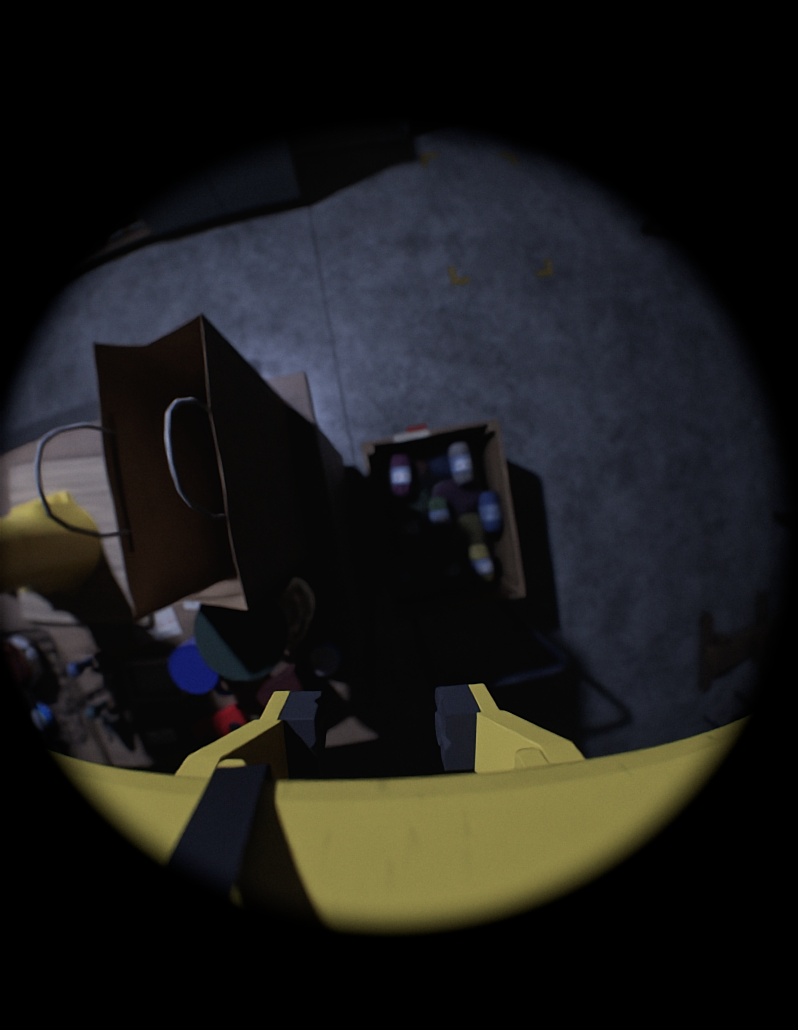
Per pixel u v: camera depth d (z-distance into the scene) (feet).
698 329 4.880
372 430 4.832
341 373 4.755
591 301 4.793
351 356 4.742
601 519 5.056
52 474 1.840
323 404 4.780
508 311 4.767
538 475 4.968
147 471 1.163
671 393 4.947
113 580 1.904
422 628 5.082
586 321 4.815
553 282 4.753
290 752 0.291
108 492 1.864
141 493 1.084
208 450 1.674
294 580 1.671
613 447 4.978
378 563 4.982
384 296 4.690
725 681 5.398
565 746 0.236
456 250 4.669
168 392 1.355
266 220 4.529
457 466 3.735
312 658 1.916
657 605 5.205
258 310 4.640
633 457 5.001
